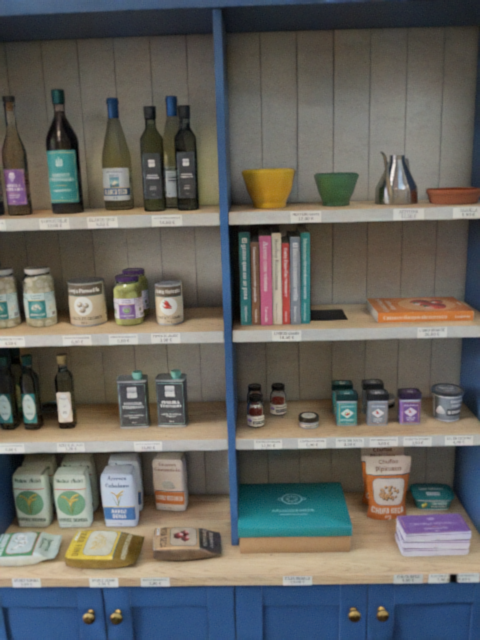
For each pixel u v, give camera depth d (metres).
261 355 1.938
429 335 1.622
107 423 1.831
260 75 1.759
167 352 1.943
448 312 1.658
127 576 1.656
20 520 1.889
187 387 1.968
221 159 1.523
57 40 1.732
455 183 1.802
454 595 1.663
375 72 1.735
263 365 1.946
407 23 1.656
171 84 1.754
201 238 1.856
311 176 1.806
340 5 1.439
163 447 1.714
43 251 1.875
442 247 1.847
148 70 1.747
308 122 1.771
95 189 1.828
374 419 1.758
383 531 1.822
